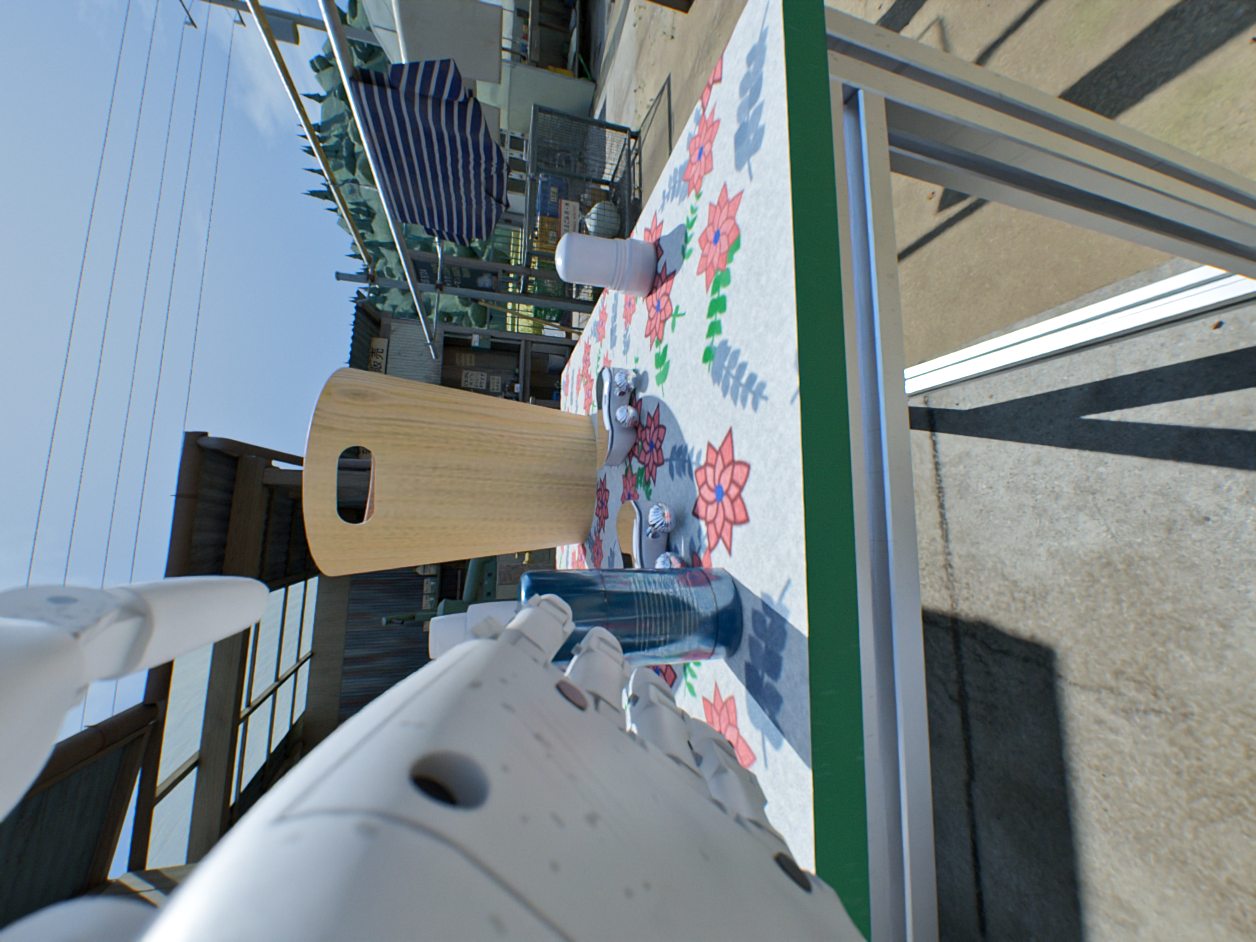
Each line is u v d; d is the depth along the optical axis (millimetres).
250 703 3001
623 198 3811
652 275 370
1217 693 580
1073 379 753
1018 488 827
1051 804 750
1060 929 725
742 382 232
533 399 3129
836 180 221
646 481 372
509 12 6371
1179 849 603
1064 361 766
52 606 58
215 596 81
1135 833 647
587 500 550
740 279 239
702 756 115
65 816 1601
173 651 74
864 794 174
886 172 231
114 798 1814
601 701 90
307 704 4303
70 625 56
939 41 1017
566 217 3169
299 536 3963
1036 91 277
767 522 205
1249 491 564
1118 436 693
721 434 251
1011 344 649
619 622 203
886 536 206
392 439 470
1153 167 316
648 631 206
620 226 3866
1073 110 286
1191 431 617
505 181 1324
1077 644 729
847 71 232
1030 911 768
